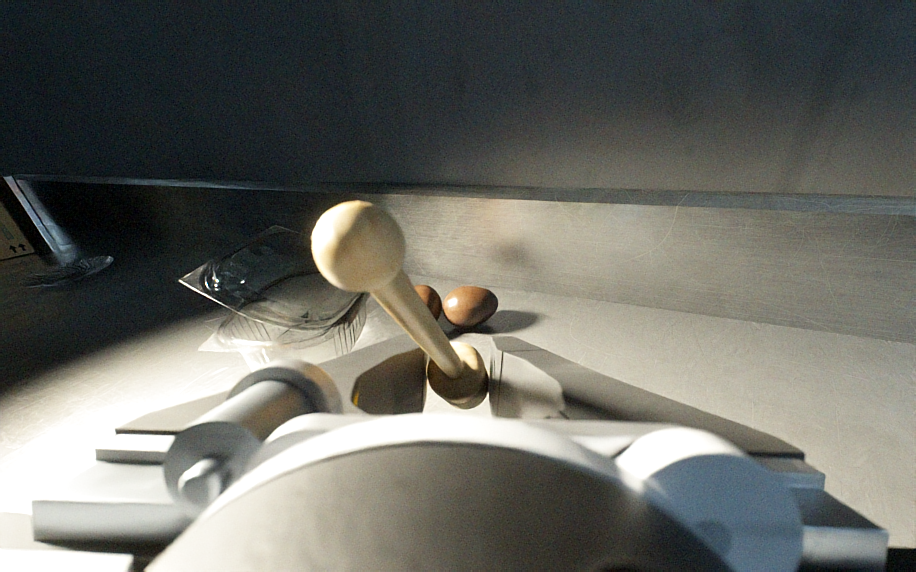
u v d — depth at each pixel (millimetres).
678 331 456
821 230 391
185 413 60
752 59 371
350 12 511
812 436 312
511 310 527
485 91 488
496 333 479
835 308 420
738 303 460
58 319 598
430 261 628
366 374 86
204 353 483
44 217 1189
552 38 430
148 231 963
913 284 382
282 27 563
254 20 577
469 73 486
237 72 638
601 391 77
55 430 378
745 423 328
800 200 393
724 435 58
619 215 467
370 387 89
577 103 452
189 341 512
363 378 85
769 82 374
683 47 388
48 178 1062
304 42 560
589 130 460
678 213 439
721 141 412
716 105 399
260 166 723
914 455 290
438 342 83
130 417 387
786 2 344
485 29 454
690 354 416
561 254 525
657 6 381
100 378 451
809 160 390
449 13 462
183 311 593
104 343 522
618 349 432
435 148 556
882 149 364
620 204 461
